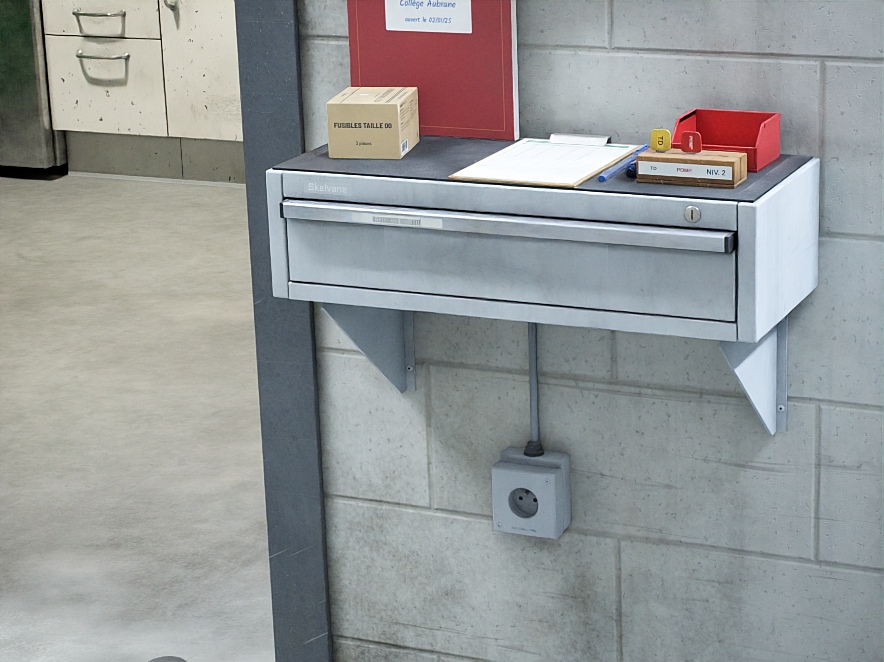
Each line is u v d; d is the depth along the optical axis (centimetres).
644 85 257.3
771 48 249.7
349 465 288.9
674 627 275.2
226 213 616.0
